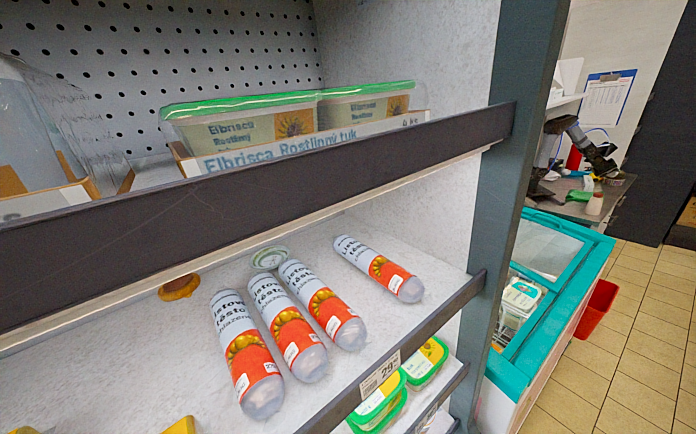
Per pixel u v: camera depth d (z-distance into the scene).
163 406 0.318
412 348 0.352
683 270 1.959
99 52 0.380
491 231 0.405
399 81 0.265
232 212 0.142
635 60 1.455
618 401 1.252
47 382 0.369
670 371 1.344
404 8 0.380
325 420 0.272
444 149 0.248
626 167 2.178
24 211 0.125
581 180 1.627
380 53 0.447
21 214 0.124
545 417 1.228
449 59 0.355
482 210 0.404
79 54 0.369
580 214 1.253
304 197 0.168
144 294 0.518
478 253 0.442
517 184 0.347
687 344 1.458
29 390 0.361
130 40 0.395
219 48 0.466
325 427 0.277
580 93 1.622
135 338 0.425
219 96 0.490
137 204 0.115
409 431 0.466
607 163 1.378
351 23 0.474
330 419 0.278
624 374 1.357
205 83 0.470
